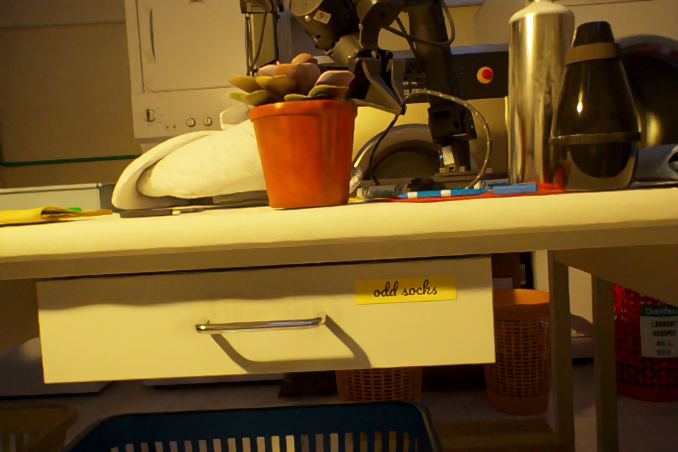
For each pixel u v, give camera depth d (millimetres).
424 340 567
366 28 728
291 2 749
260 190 811
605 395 1238
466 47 2400
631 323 2116
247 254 558
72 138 3907
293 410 1019
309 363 573
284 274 569
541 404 2072
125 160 3901
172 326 576
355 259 554
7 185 3944
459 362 567
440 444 840
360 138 2450
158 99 2610
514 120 682
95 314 579
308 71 579
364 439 1185
